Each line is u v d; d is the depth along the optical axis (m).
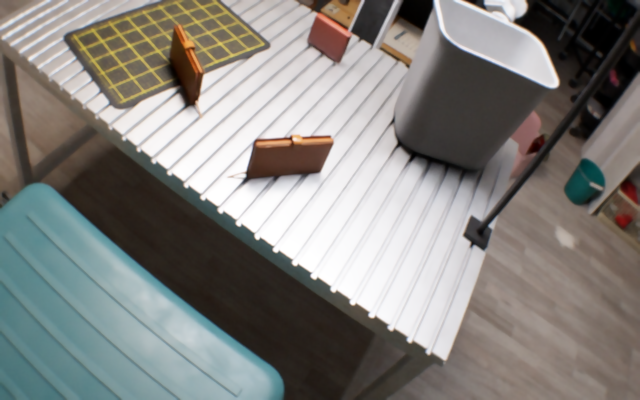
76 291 0.807
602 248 2.441
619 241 2.533
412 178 1.095
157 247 1.705
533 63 1.074
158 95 1.023
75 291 0.806
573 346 1.969
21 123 1.264
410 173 1.103
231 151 0.989
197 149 0.967
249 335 1.614
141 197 1.807
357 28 1.693
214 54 1.151
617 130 2.657
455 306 0.920
